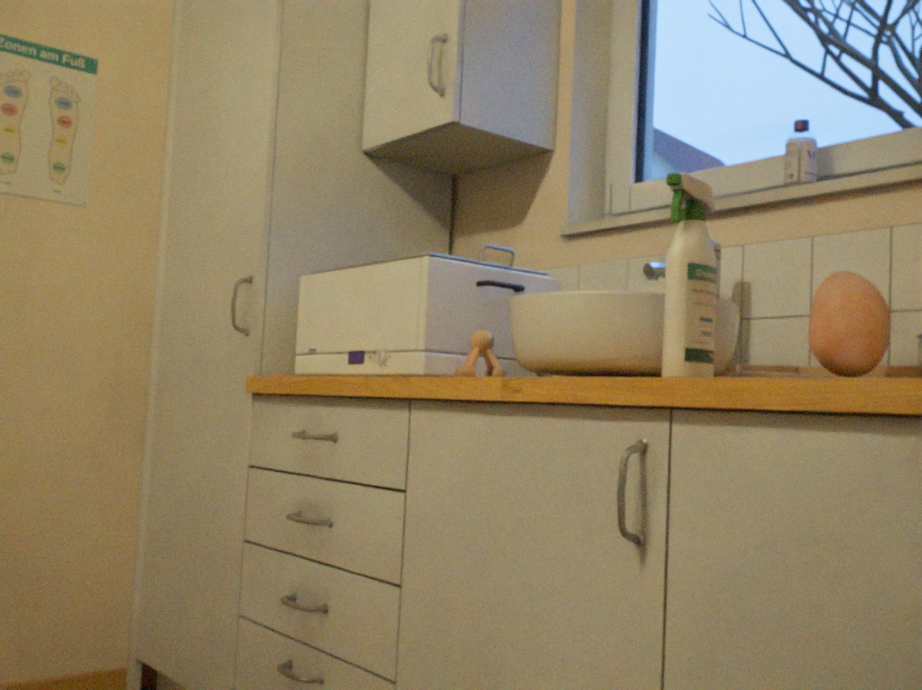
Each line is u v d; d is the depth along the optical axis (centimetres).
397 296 193.7
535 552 148.4
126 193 276.7
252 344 228.7
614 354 150.9
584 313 151.6
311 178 237.9
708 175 212.5
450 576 164.0
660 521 130.2
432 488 169.9
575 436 143.8
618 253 218.1
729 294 193.6
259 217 231.3
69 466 265.0
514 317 164.1
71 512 265.0
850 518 109.4
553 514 146.1
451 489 165.7
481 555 158.2
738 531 120.6
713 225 198.3
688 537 126.4
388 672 175.6
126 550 274.1
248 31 244.4
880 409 105.6
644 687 130.1
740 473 121.1
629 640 132.7
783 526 115.8
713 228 198.2
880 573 106.2
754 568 118.4
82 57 269.6
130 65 278.4
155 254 281.5
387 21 241.9
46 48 263.7
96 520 269.2
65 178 265.9
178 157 274.0
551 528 146.2
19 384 257.5
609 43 242.9
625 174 231.7
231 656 223.9
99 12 273.3
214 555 235.2
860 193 173.8
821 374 174.6
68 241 266.3
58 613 262.3
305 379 203.7
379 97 242.0
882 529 106.4
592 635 138.0
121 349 274.6
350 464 191.2
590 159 237.6
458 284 191.4
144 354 278.7
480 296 194.9
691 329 132.8
